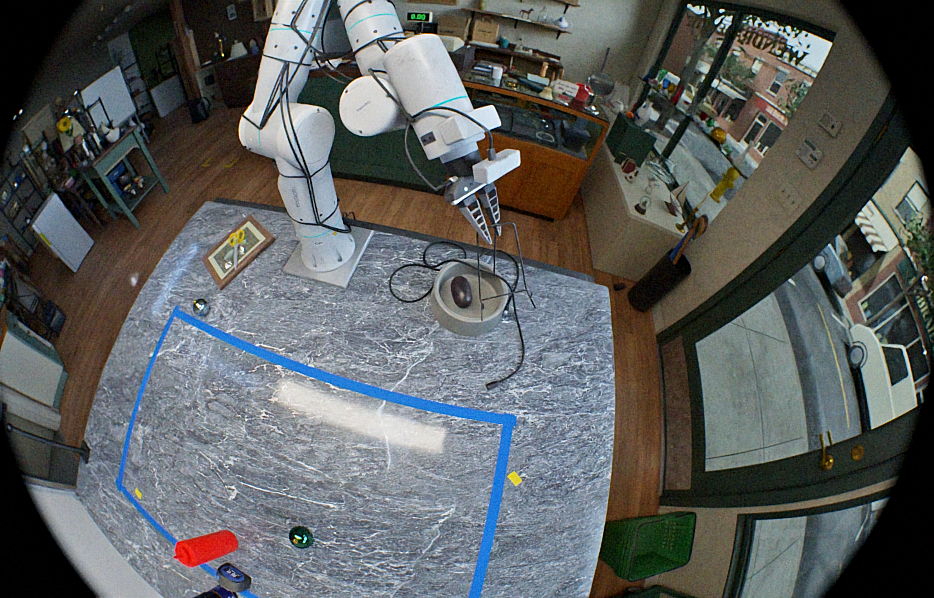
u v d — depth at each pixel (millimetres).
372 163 1855
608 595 716
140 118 2499
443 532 420
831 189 387
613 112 2046
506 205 1943
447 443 527
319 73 1250
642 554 793
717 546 515
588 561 386
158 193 1776
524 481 496
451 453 516
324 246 638
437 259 776
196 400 455
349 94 340
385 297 692
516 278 777
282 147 380
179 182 1886
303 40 321
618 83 2042
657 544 811
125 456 290
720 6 740
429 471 490
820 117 340
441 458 508
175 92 3013
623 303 1733
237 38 2188
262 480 407
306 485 427
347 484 448
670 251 1441
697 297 1299
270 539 336
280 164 420
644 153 1679
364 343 620
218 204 797
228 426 449
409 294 706
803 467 337
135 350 456
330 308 654
